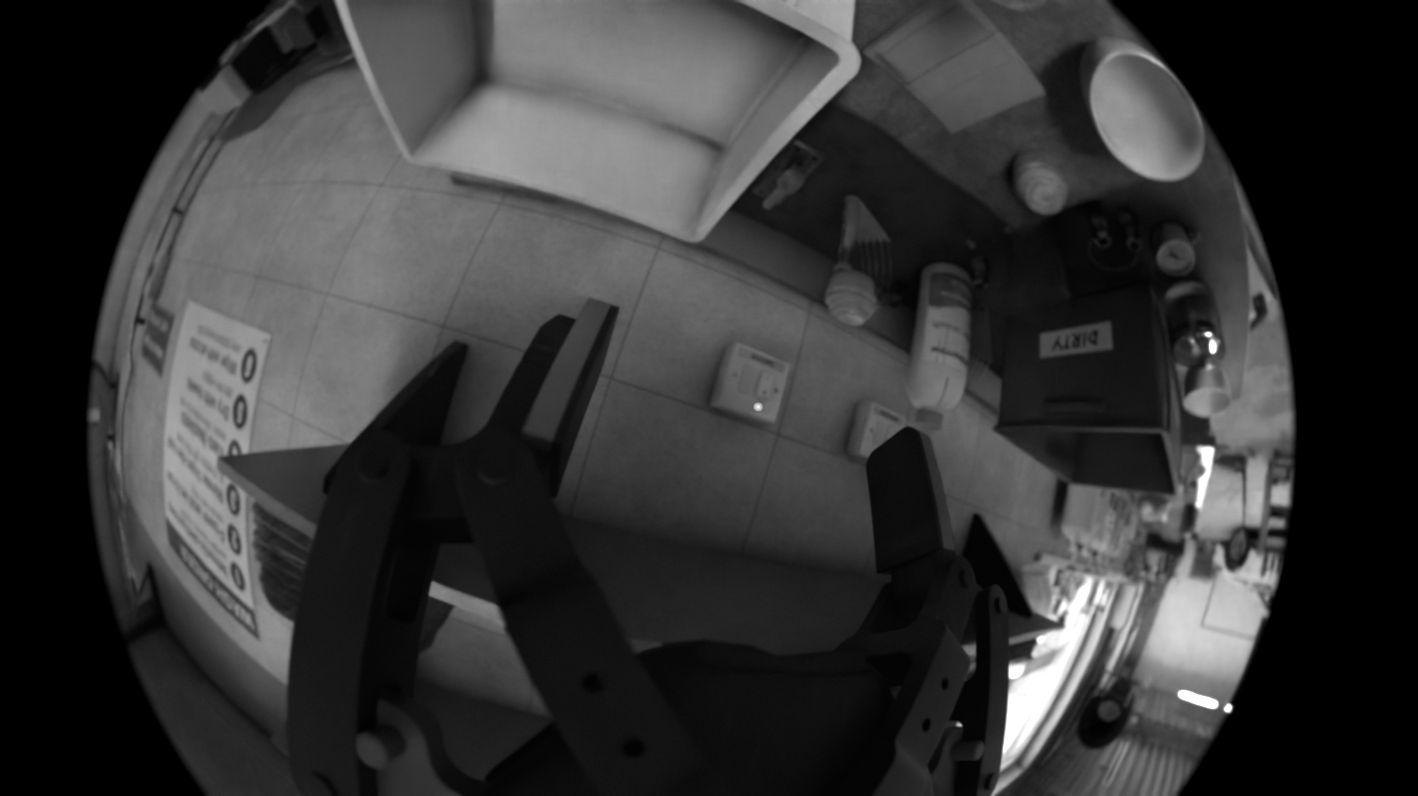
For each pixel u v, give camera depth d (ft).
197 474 0.850
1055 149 0.502
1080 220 0.667
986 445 2.225
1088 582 3.729
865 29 0.494
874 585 1.802
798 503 1.825
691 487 1.690
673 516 1.674
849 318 1.268
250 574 1.029
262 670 0.969
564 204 1.480
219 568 0.901
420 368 1.375
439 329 1.391
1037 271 1.063
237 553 0.988
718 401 1.580
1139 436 1.163
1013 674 2.022
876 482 0.334
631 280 1.595
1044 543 2.631
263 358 1.071
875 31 0.487
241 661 0.884
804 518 1.837
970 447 2.170
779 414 1.784
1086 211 0.585
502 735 1.270
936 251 1.339
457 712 1.274
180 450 0.757
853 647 0.243
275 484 0.547
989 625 0.211
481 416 1.458
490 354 1.457
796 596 1.327
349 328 1.257
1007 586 1.732
